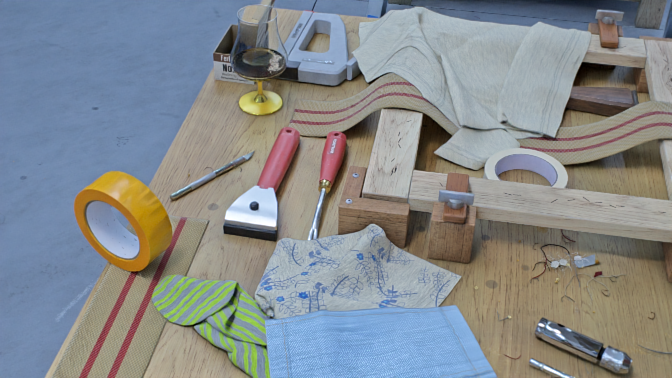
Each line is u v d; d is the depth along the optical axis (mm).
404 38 1319
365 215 1052
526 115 1280
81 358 930
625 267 1056
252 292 1012
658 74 1283
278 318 939
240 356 917
